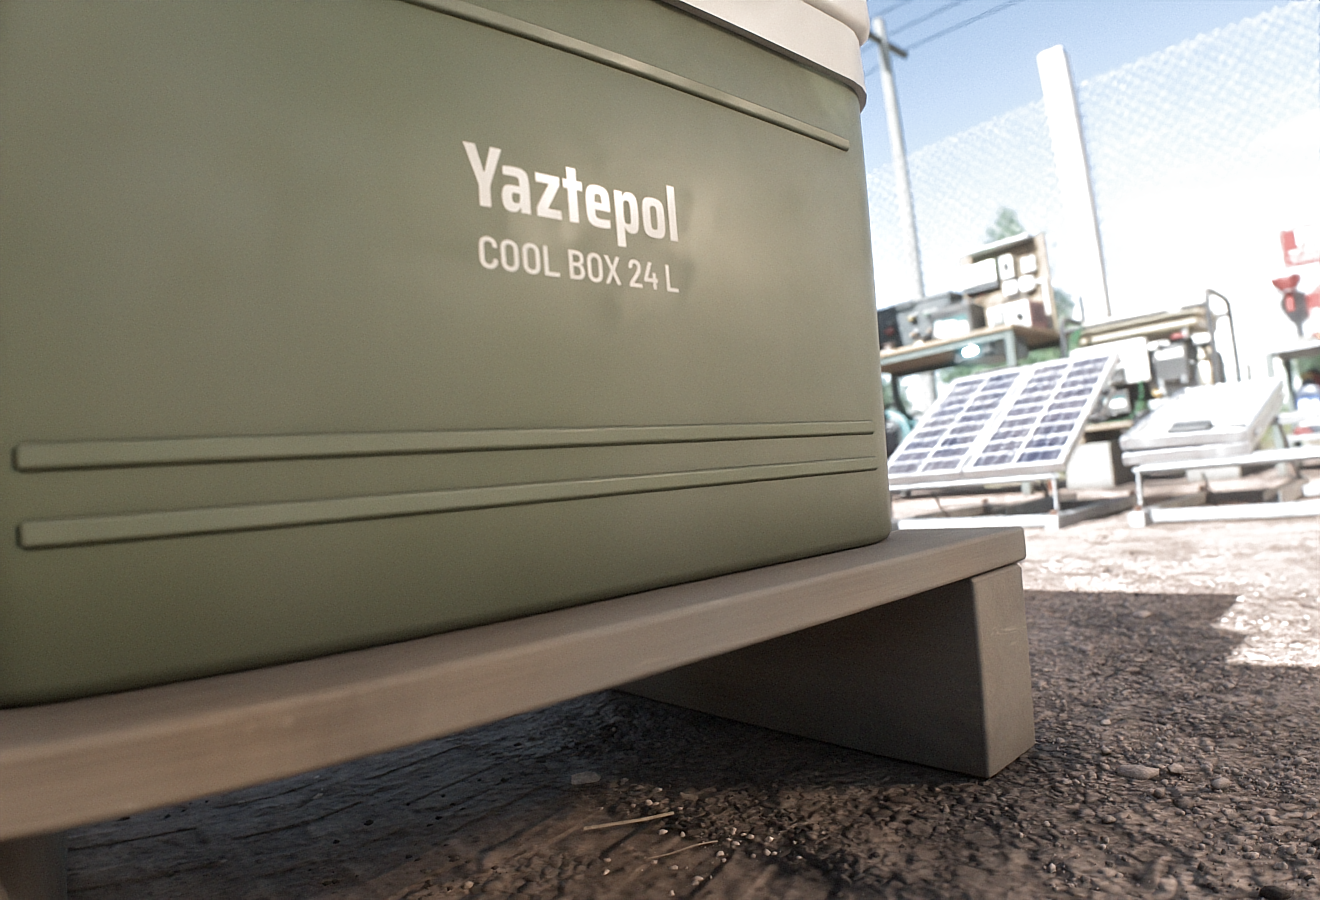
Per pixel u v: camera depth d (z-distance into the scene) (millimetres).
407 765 492
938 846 320
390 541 235
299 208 222
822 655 463
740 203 351
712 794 406
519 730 555
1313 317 2529
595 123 298
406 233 245
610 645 235
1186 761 363
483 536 255
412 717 192
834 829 349
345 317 230
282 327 218
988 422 1934
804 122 387
